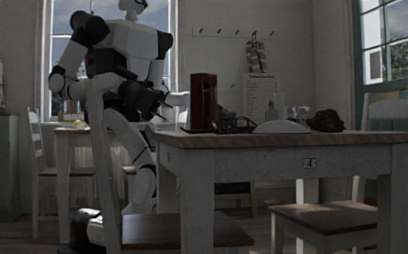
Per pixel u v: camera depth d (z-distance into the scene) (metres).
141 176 1.735
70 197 3.255
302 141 1.086
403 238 1.173
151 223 1.381
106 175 1.138
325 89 3.931
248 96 1.637
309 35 4.146
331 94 3.818
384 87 3.016
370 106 1.716
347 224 1.315
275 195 4.032
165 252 1.159
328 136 1.102
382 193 1.206
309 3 4.152
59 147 2.673
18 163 3.533
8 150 3.234
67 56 1.709
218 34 3.940
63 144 2.679
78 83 1.684
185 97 2.114
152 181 1.711
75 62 1.722
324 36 3.928
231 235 1.225
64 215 2.673
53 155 3.543
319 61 4.042
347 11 3.467
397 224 1.168
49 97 3.753
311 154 1.117
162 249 1.151
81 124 2.961
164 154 1.471
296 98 4.109
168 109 3.902
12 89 3.582
